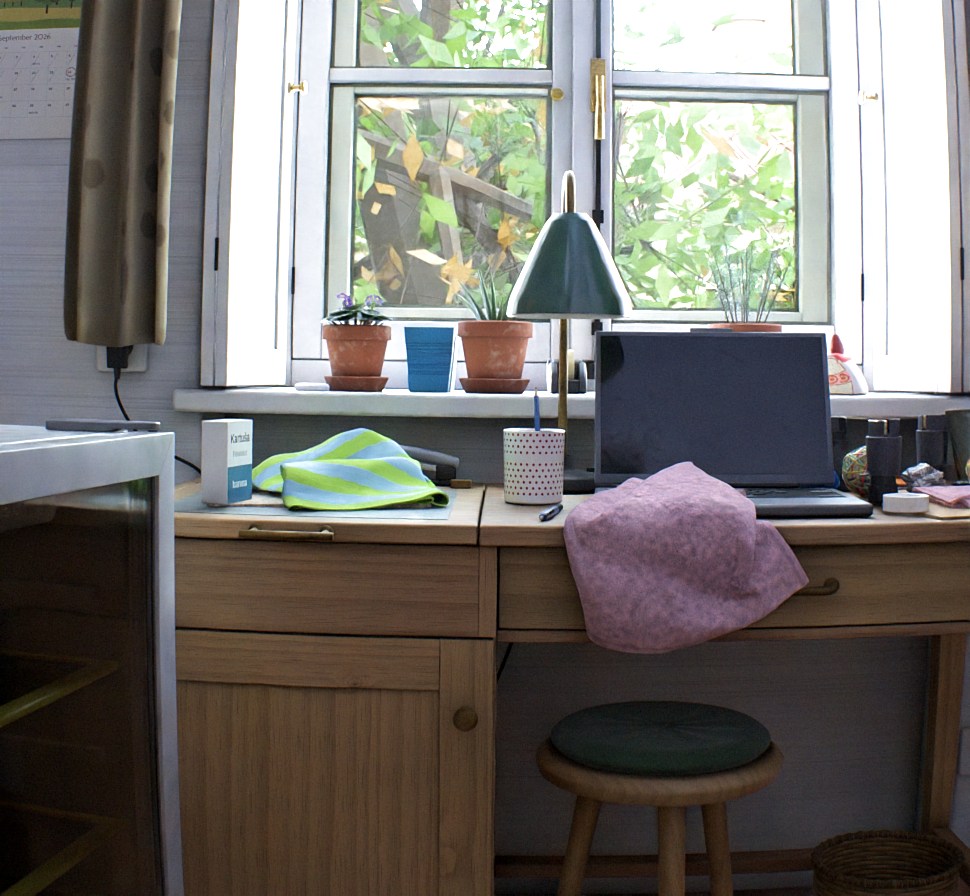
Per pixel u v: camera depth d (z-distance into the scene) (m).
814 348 1.791
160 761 1.213
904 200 2.138
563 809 2.129
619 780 1.469
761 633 1.461
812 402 1.762
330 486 1.587
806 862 1.807
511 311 1.699
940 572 1.463
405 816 1.434
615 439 1.752
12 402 1.996
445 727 1.434
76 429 1.226
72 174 1.902
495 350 2.037
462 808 1.428
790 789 2.131
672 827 1.490
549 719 2.140
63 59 2.029
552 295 1.654
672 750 1.485
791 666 2.146
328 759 1.438
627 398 1.773
